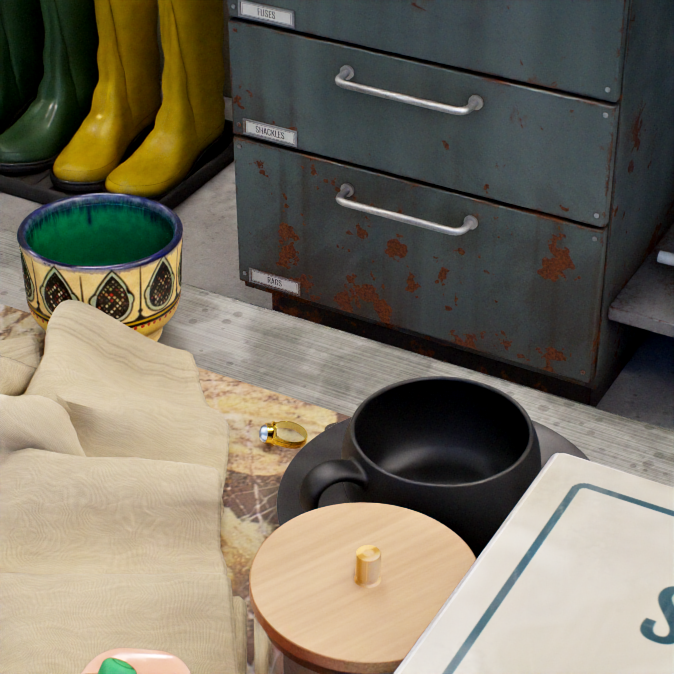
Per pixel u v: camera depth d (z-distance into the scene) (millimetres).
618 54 2022
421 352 2475
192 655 728
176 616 741
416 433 865
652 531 622
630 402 2418
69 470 825
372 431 852
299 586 648
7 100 3054
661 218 2369
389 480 786
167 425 878
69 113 3002
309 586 648
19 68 3067
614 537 619
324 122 2280
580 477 647
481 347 2341
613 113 2064
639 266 2335
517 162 2164
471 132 2175
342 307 2427
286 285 2457
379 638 627
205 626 739
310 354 971
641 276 2313
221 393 938
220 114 2973
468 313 2322
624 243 2241
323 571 655
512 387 944
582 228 2166
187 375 942
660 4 2101
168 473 827
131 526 822
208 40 2862
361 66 2207
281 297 2555
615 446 900
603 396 2430
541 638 577
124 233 997
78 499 820
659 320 2226
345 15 2180
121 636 732
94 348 921
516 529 623
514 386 945
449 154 2208
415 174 2250
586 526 624
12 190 2898
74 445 842
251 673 765
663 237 2395
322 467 791
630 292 2281
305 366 962
